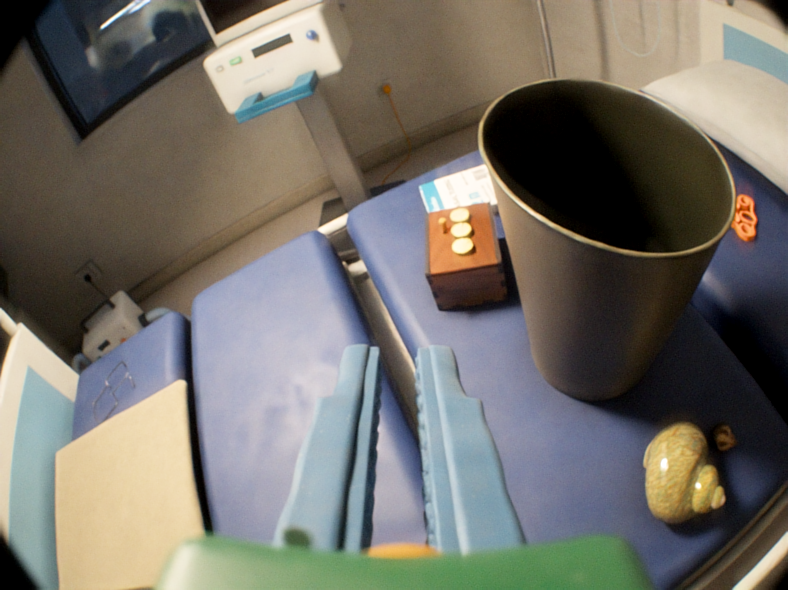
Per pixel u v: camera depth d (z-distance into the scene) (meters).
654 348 0.351
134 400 0.695
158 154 1.701
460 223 0.602
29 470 0.544
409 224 0.766
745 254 0.513
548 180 0.460
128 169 1.670
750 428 0.368
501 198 0.318
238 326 0.731
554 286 0.316
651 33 1.225
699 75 0.655
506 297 0.600
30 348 0.714
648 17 1.178
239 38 1.078
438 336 0.599
